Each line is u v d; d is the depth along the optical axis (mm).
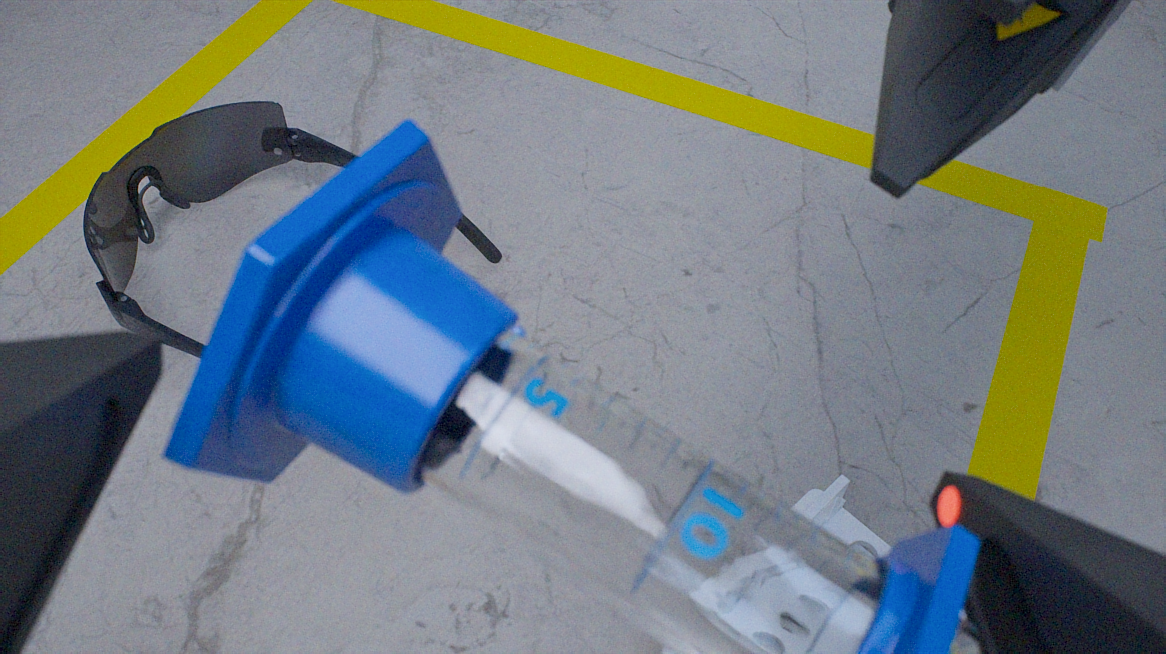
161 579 378
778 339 460
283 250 95
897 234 505
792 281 483
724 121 555
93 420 92
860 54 598
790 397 440
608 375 444
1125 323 473
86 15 599
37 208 497
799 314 470
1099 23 174
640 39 600
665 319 465
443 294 108
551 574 385
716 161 535
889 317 471
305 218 97
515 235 496
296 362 105
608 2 623
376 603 375
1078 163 543
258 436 111
